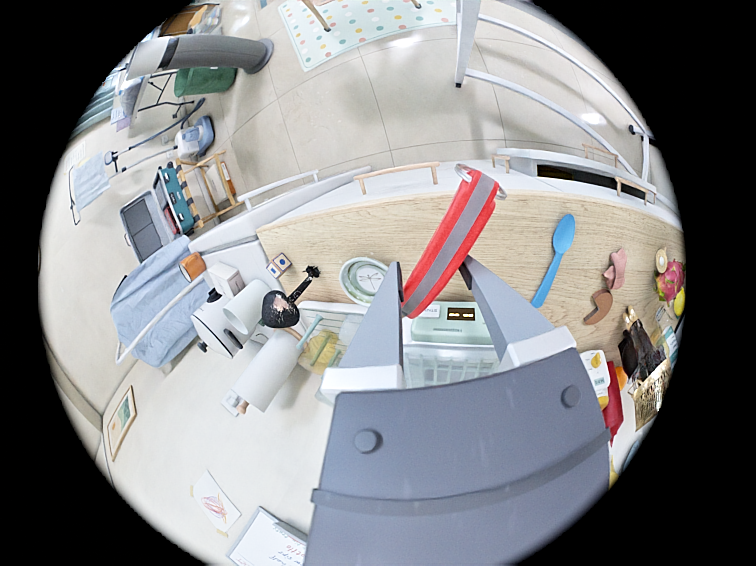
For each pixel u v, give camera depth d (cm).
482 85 50.4
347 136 91.6
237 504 21.0
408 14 31.8
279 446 39.4
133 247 86.6
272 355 48.0
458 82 50.6
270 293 25.9
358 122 84.9
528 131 54.2
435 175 28.1
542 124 47.5
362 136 89.3
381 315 9.6
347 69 65.6
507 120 56.4
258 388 40.8
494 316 7.2
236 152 118.6
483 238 21.9
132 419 36.0
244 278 49.1
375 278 31.1
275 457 36.4
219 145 118.4
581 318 19.8
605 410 12.0
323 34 50.1
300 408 49.8
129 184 73.5
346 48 56.0
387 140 86.7
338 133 91.9
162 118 78.8
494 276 9.2
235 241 43.8
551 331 5.2
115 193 61.5
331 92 76.8
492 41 28.6
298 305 42.4
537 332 5.6
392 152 89.9
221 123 104.2
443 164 64.5
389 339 8.2
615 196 11.7
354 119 84.3
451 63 48.4
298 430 43.6
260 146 110.2
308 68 68.1
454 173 37.8
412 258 27.6
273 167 118.0
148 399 52.4
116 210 67.0
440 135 75.7
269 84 78.4
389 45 50.5
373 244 28.6
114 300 42.7
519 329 6.2
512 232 19.7
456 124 69.2
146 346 57.9
